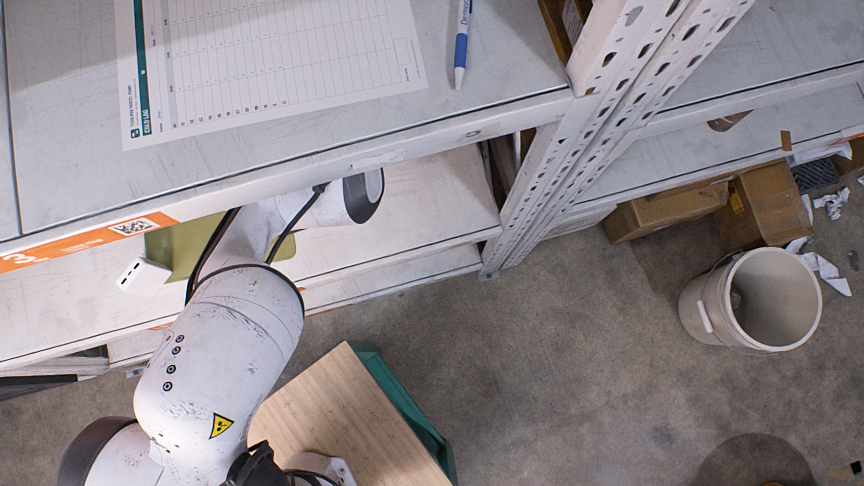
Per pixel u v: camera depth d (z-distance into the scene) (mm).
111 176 520
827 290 1760
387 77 536
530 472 1662
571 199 1007
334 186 668
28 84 540
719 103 691
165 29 549
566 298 1762
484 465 1667
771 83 703
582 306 1757
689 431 1680
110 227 522
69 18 554
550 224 1194
